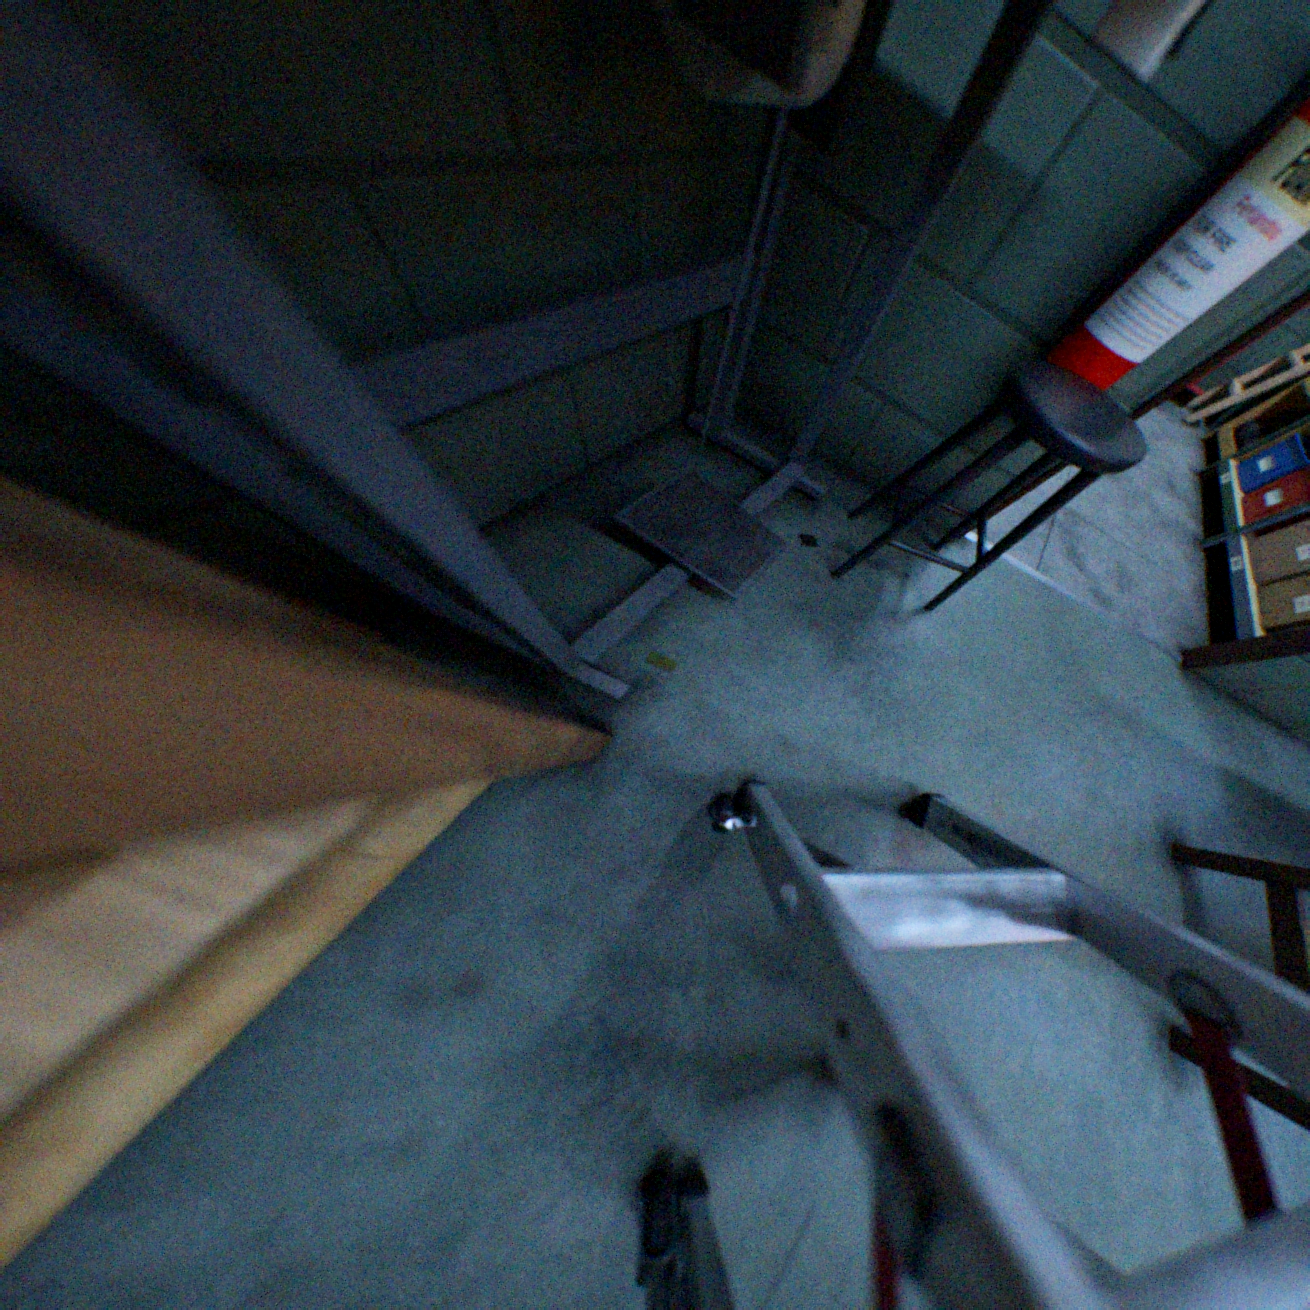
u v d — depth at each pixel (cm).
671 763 62.3
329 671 7.2
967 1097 17.6
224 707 6.0
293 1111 38.2
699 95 47.0
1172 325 51.9
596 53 37.0
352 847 39.5
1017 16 34.4
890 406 86.9
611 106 40.8
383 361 30.4
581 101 38.6
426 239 36.6
